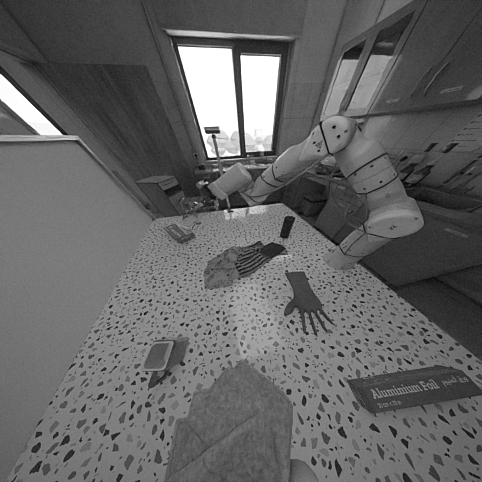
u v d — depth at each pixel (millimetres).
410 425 311
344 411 330
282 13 1348
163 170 2142
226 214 1181
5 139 408
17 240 386
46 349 380
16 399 315
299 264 702
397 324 471
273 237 893
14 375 321
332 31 1508
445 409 327
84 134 1646
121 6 1172
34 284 393
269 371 390
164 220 1137
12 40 1068
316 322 486
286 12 1348
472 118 934
